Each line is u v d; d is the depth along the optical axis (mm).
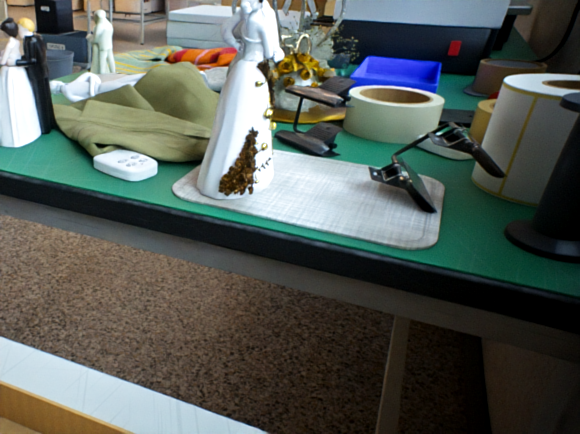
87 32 3993
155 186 494
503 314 374
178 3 8336
